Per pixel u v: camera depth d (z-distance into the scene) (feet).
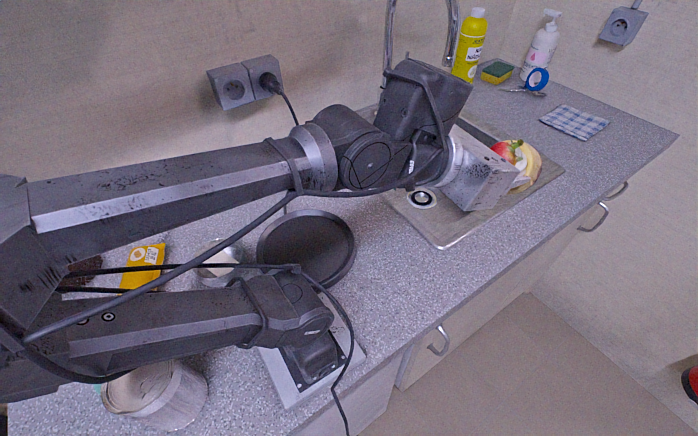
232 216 2.183
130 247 2.014
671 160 2.957
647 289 3.645
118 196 0.560
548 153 2.631
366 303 1.766
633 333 4.023
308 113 2.788
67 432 1.376
